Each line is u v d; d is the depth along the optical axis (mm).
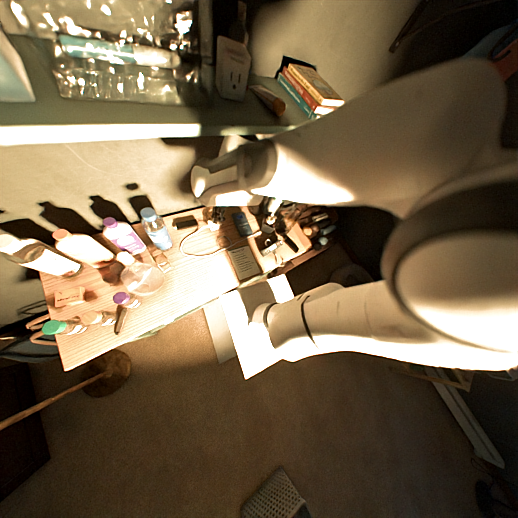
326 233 1294
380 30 446
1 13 196
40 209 421
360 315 218
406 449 1360
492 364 129
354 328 226
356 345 236
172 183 570
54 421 822
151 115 234
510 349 77
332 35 403
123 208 555
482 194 75
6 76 159
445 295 83
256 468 1012
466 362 140
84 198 457
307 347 303
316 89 368
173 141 447
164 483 864
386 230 1570
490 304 70
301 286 1643
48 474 752
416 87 105
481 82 89
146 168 475
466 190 85
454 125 96
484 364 132
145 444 899
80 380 903
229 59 259
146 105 238
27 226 441
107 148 383
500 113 96
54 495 735
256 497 934
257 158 195
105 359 963
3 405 703
